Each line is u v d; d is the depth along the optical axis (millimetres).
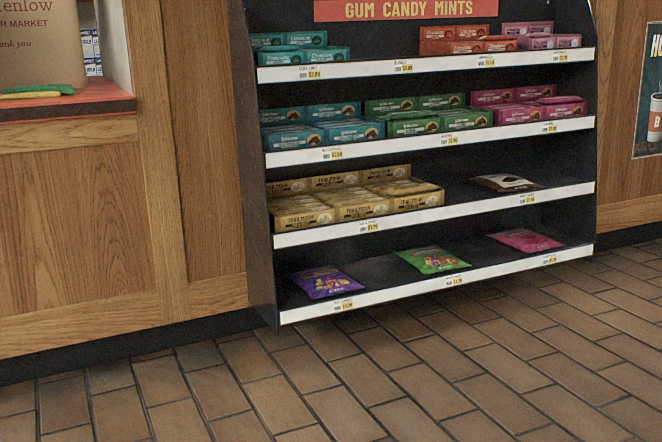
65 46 1443
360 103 1475
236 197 1453
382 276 1512
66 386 1407
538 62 1511
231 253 1484
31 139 1242
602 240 2083
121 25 1324
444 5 1532
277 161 1282
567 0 1633
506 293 1805
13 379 1419
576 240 1709
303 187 1477
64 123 1259
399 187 1449
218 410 1303
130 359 1512
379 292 1426
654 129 1953
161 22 1285
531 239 1661
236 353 1524
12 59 1407
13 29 1393
